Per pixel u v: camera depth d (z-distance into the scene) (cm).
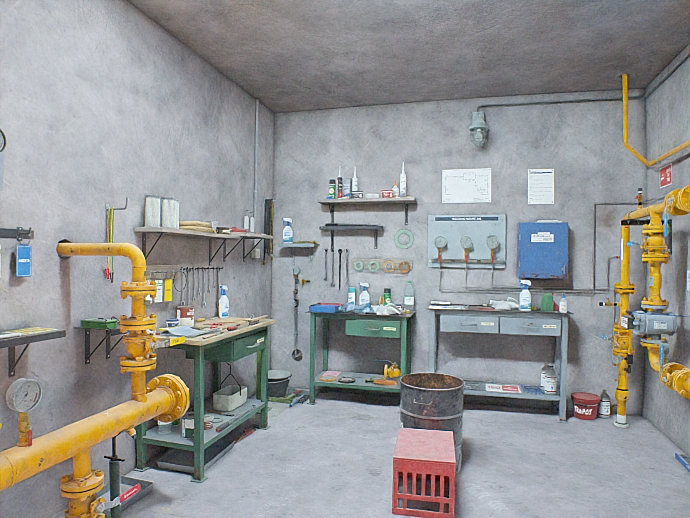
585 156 364.7
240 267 376.5
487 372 384.2
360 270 414.5
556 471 257.4
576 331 365.7
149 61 262.3
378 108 411.1
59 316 205.3
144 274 195.5
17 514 182.2
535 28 267.4
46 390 198.1
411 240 401.0
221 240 346.5
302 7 250.5
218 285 340.5
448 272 393.6
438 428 249.8
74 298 213.7
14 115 181.3
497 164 383.3
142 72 256.8
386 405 380.7
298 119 431.8
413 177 402.3
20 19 181.5
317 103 408.8
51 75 198.0
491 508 218.2
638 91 354.0
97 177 226.6
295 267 424.3
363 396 405.9
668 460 268.0
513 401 378.3
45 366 197.8
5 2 174.5
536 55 303.3
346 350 417.4
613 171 359.0
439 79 349.7
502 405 380.6
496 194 383.4
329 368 421.6
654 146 335.8
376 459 274.8
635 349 353.6
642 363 352.1
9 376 180.4
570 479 247.1
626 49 288.3
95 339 226.5
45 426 197.2
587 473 254.0
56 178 202.7
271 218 421.7
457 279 391.5
